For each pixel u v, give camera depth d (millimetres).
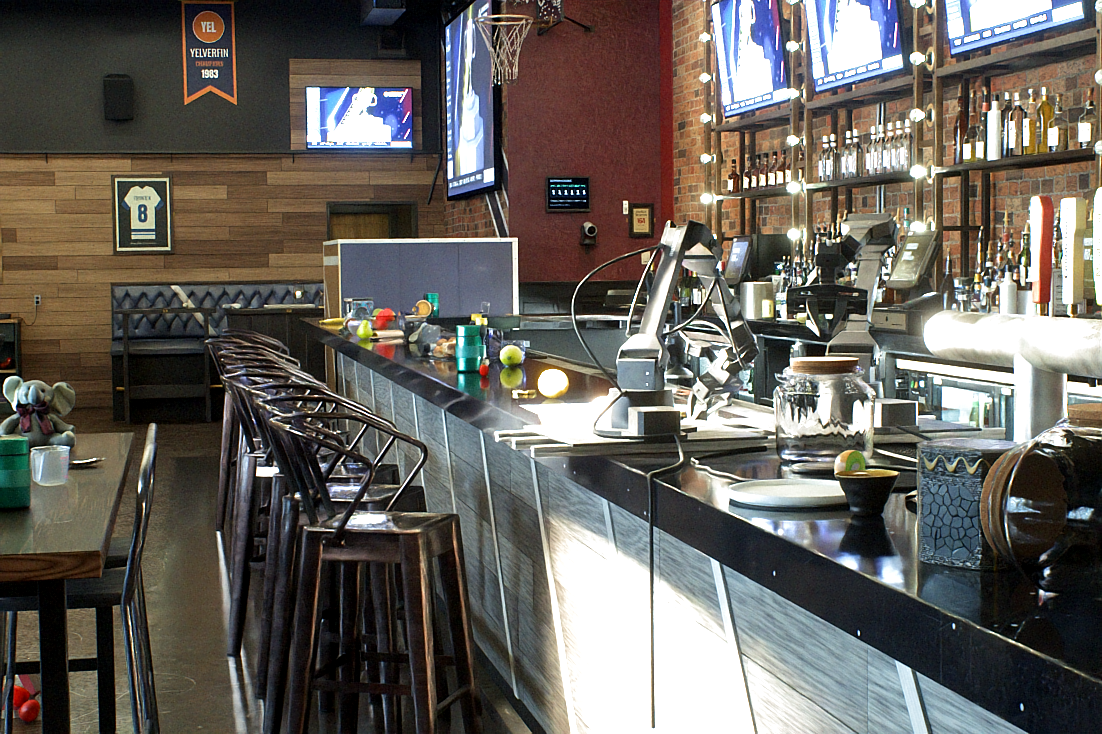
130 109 17844
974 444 2098
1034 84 8607
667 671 3826
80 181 18033
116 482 4325
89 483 4311
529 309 15124
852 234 3625
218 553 8915
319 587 4708
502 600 5792
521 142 15038
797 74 11021
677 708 3758
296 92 18362
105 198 18092
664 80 15103
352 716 5068
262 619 5938
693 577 3616
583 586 4622
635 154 15242
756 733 3224
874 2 9608
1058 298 7098
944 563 2092
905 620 1927
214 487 11560
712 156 12773
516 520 5548
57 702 3427
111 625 5471
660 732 3900
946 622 1823
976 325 3423
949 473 2080
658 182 15296
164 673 6308
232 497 10064
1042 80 8526
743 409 4460
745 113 11991
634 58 15191
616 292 14224
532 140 15056
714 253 3610
